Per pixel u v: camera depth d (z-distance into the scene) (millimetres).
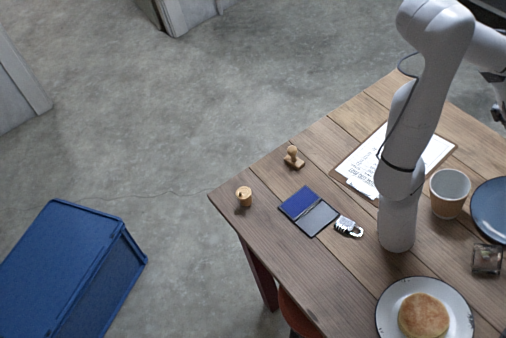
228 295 2220
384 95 1729
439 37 786
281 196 1550
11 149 3020
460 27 778
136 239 2480
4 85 2946
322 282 1359
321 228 1449
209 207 2522
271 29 3294
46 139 3022
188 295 2252
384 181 1140
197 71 3165
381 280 1335
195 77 3134
